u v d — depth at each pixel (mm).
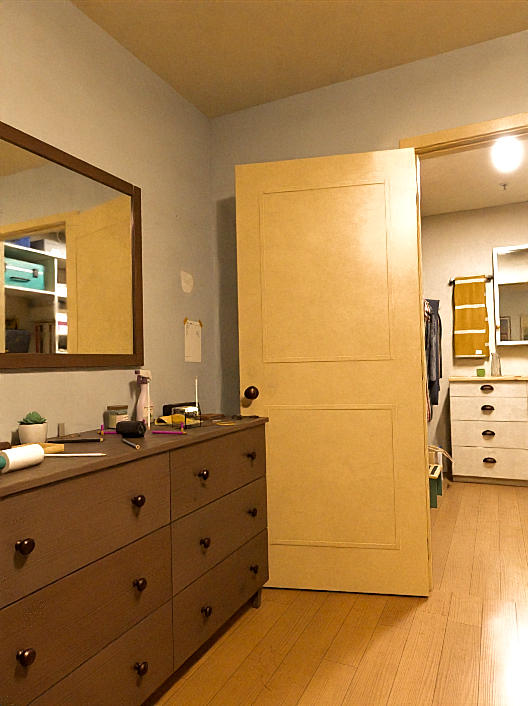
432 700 1484
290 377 2243
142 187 2148
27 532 1035
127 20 1912
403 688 1542
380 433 2165
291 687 1559
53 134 1717
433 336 3860
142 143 2158
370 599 2123
